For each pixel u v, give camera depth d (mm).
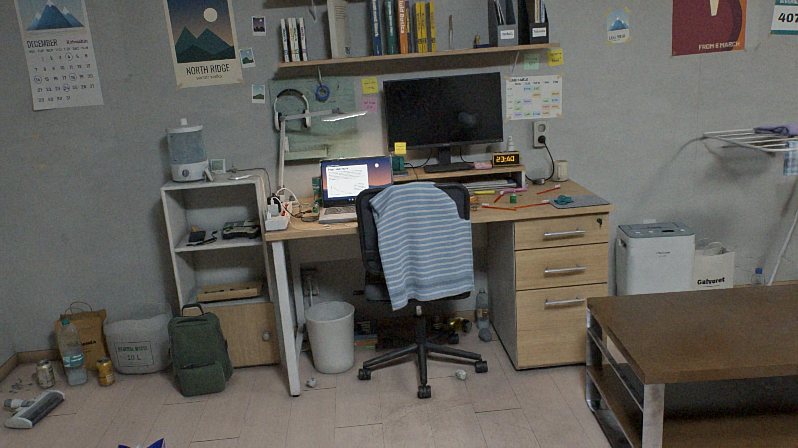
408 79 2981
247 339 3048
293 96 3077
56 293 3257
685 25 3135
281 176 3055
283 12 2992
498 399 2682
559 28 3098
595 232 2713
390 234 2499
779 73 3229
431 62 3097
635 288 3072
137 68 3010
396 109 2999
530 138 3225
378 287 2710
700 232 3418
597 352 2552
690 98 3230
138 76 3020
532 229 2690
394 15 3030
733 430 2092
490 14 2997
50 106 3018
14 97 3005
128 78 3019
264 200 2917
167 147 3112
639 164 3299
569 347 2842
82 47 2968
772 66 3218
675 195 3355
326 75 3063
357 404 2721
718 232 3425
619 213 3359
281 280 2668
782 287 2458
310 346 3288
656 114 3239
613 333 2192
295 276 3242
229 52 3019
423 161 3217
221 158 3143
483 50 2899
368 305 3391
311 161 3162
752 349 2011
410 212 2500
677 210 3377
